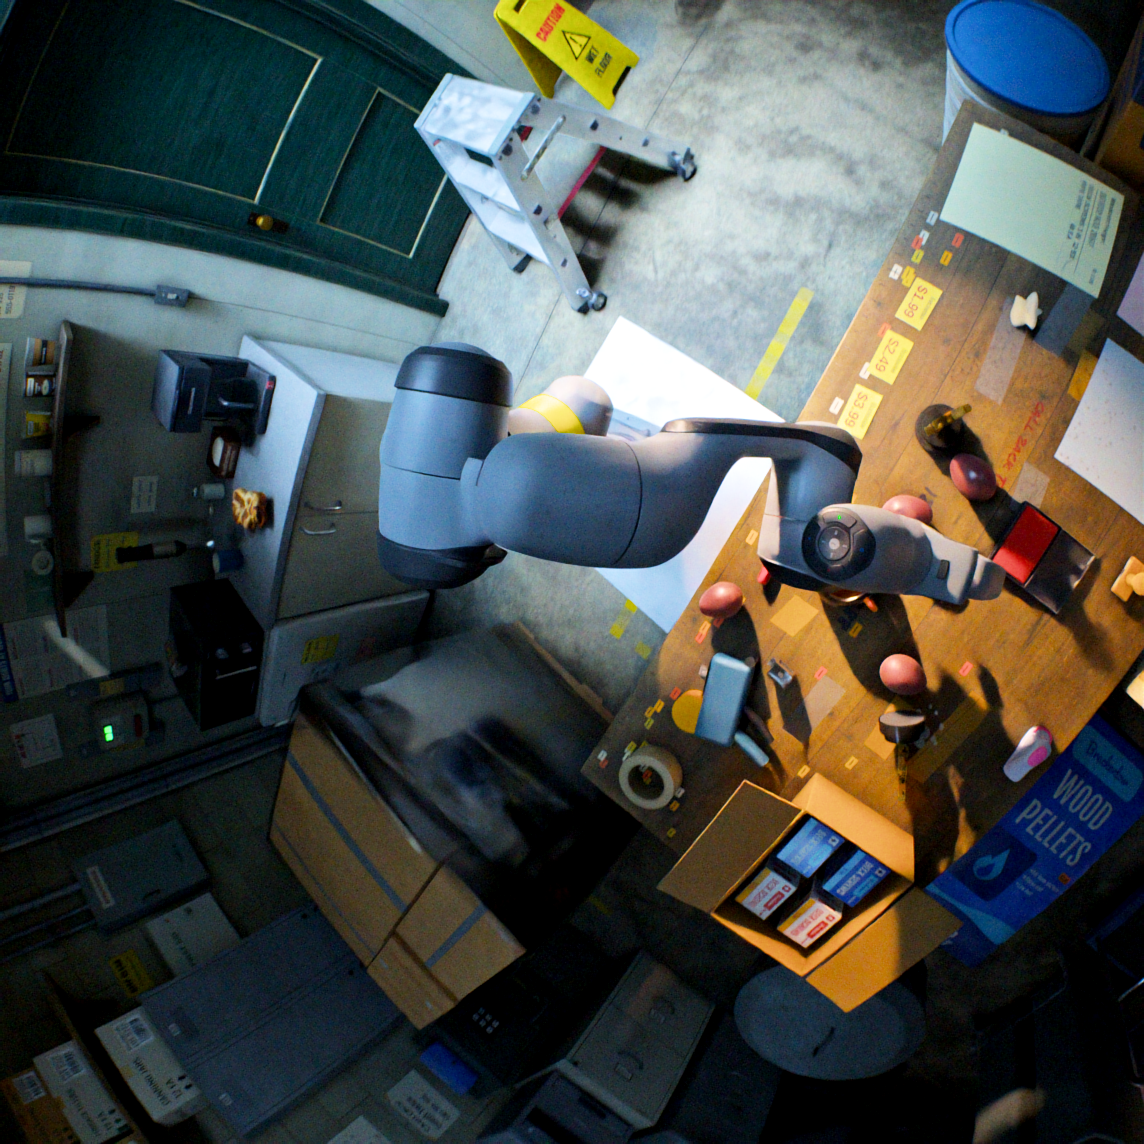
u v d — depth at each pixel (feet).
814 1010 3.163
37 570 3.817
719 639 2.989
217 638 5.270
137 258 3.556
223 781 8.150
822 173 4.500
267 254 4.662
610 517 1.286
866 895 2.572
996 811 2.292
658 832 3.382
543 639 7.216
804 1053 3.235
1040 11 1.200
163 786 7.030
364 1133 4.505
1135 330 1.606
